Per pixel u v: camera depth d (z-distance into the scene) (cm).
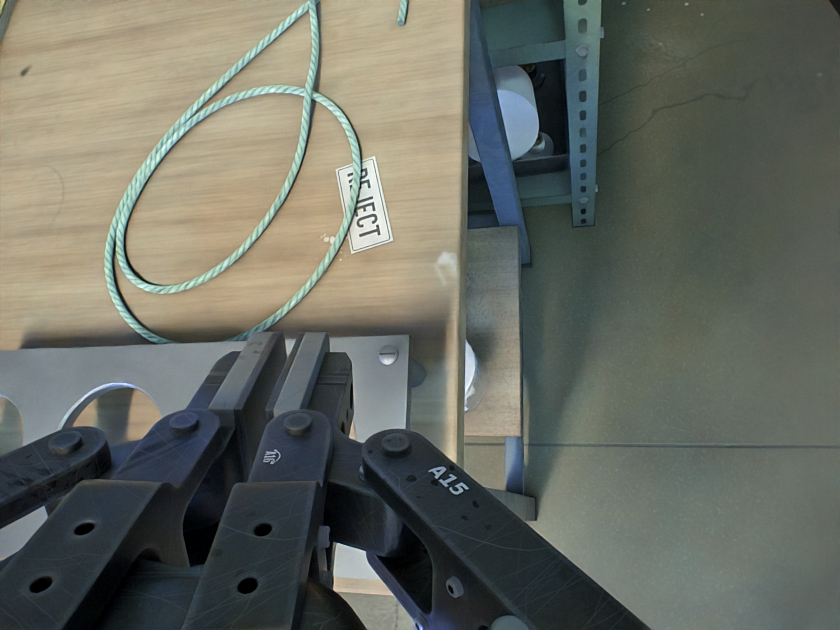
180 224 32.7
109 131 36.0
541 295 110.2
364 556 21.7
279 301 29.8
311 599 7.7
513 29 70.3
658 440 98.3
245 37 35.6
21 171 36.8
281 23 34.6
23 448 10.3
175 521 9.3
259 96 34.0
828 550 88.5
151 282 32.0
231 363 14.0
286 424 10.8
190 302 31.1
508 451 87.0
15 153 37.4
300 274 30.0
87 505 8.4
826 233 101.4
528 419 104.3
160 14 38.0
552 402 104.1
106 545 7.7
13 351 28.3
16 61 40.0
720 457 95.4
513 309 91.8
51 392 27.0
